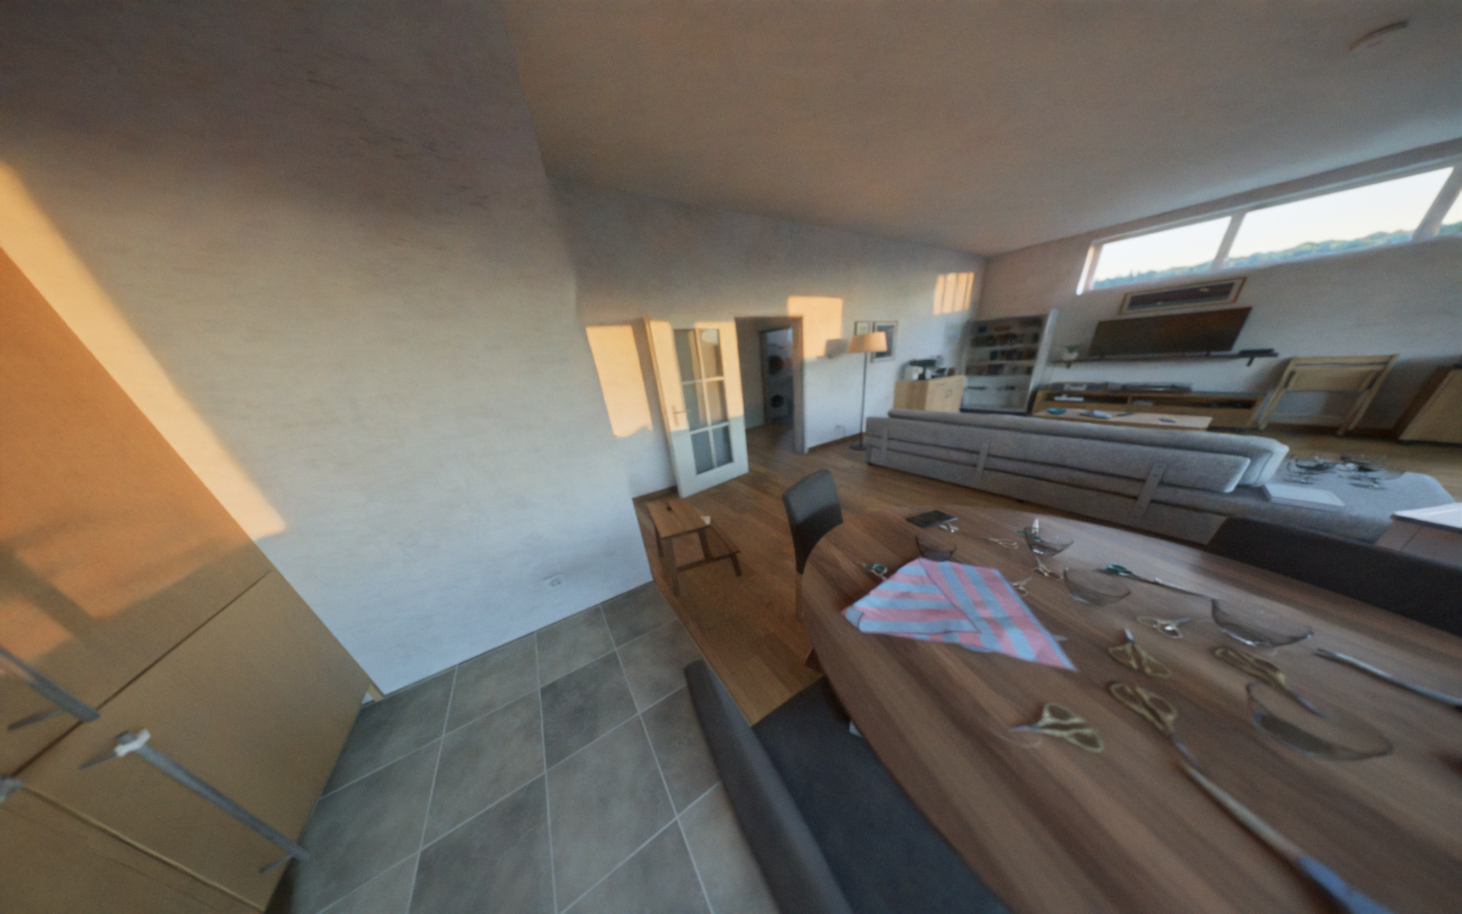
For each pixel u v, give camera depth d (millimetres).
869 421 3018
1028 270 4342
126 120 683
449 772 970
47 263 682
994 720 501
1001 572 811
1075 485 1973
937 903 472
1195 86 1583
